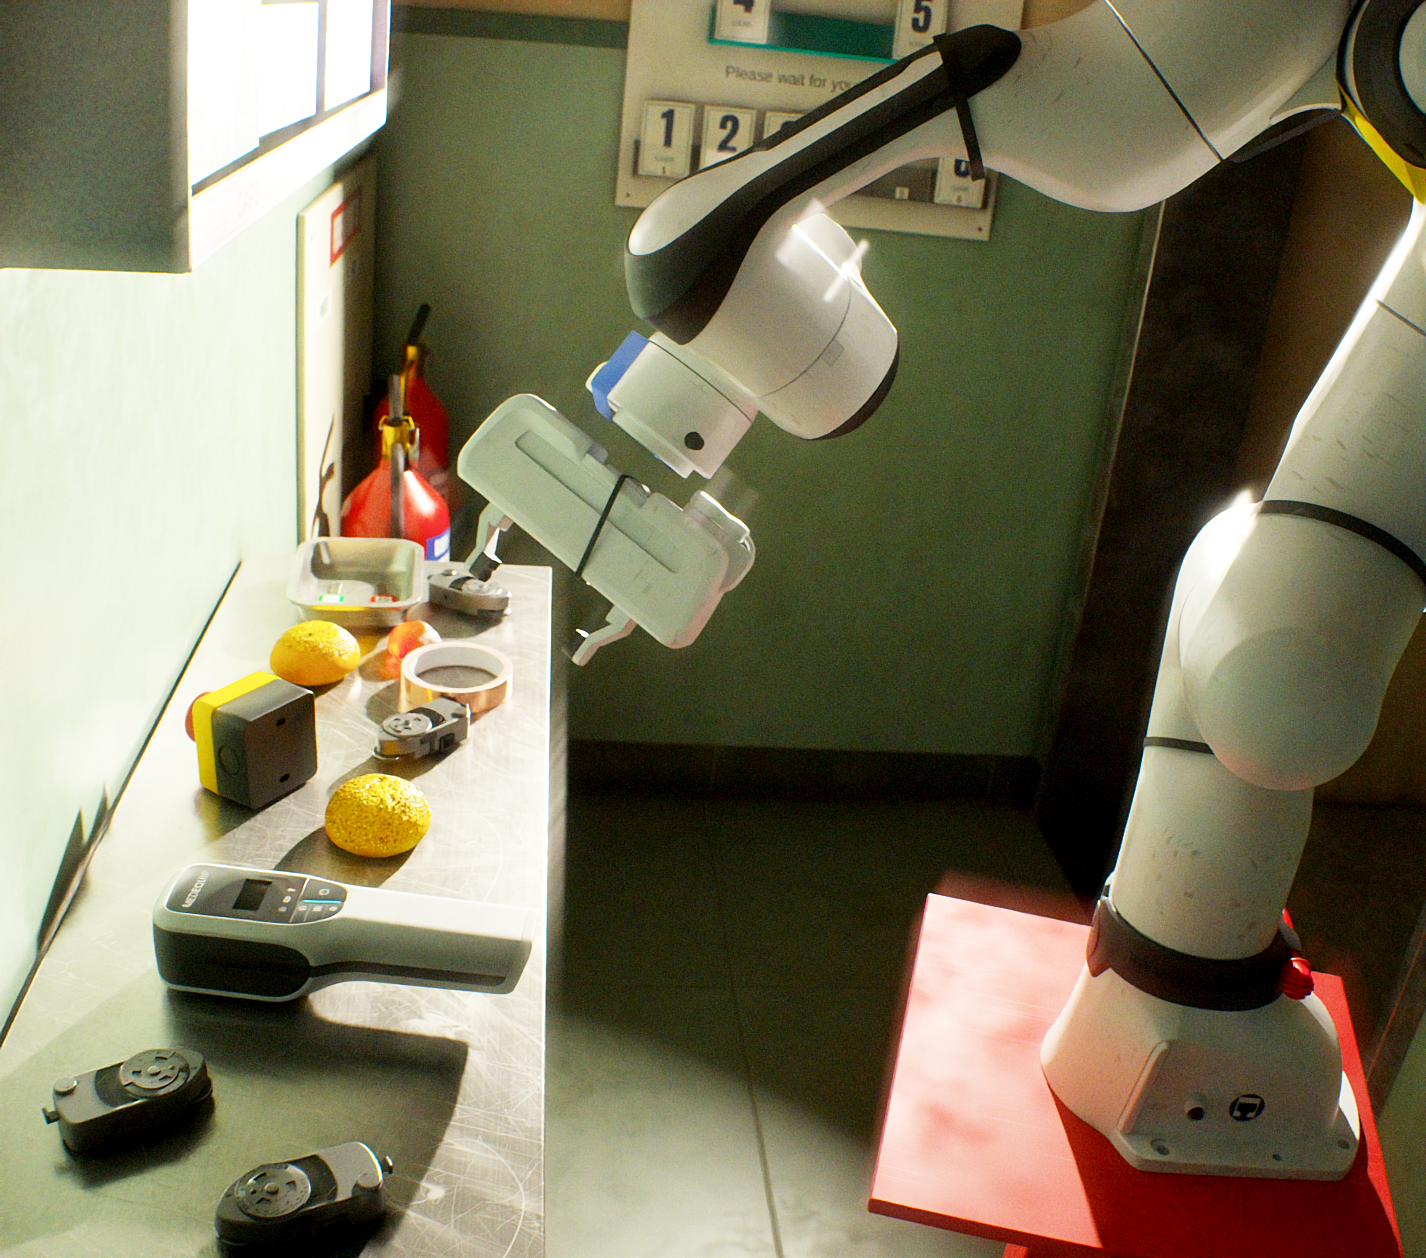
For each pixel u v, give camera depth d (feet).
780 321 2.595
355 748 3.482
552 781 8.718
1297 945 2.883
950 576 8.412
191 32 1.783
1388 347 2.303
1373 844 9.039
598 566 3.007
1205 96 2.249
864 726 8.783
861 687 8.665
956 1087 3.034
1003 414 8.015
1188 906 2.736
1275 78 2.233
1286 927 2.917
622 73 7.024
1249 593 2.393
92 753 2.997
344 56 3.140
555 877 7.843
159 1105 2.247
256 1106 2.359
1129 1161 2.858
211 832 3.085
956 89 2.321
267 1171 2.125
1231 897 2.702
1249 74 2.222
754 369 2.662
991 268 7.649
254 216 2.109
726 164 2.579
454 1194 2.239
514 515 3.060
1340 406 2.376
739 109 7.035
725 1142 6.143
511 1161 2.320
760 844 8.363
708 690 8.564
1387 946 7.973
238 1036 2.511
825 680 8.618
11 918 2.507
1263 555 2.412
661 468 7.945
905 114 2.356
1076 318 7.817
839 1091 6.512
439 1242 2.145
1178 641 2.725
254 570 4.393
